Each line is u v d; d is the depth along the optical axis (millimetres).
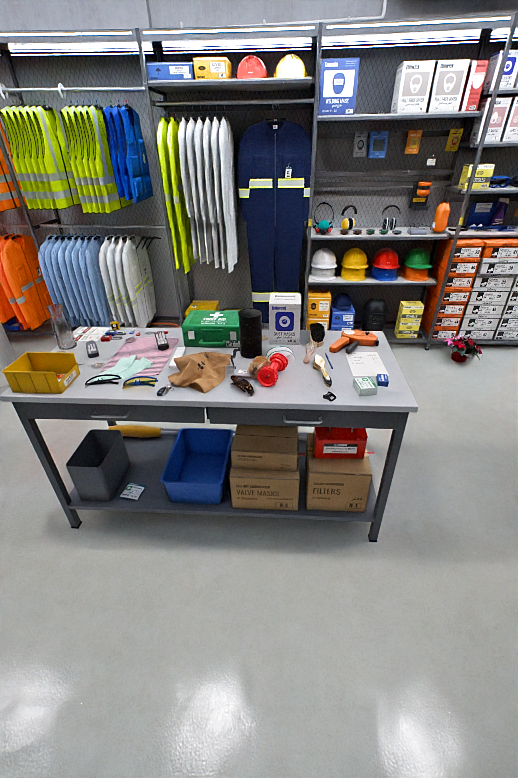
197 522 1951
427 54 2728
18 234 3347
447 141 2870
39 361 1556
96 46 2728
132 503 1844
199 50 2759
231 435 2001
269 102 2655
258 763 1205
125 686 1375
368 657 1439
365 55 2750
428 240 3411
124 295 3235
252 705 1324
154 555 1800
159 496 1877
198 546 1836
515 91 2569
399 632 1510
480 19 2280
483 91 2599
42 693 1365
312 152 2697
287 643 1481
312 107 2895
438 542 1840
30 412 1516
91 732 1274
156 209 3408
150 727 1281
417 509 2003
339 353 1703
